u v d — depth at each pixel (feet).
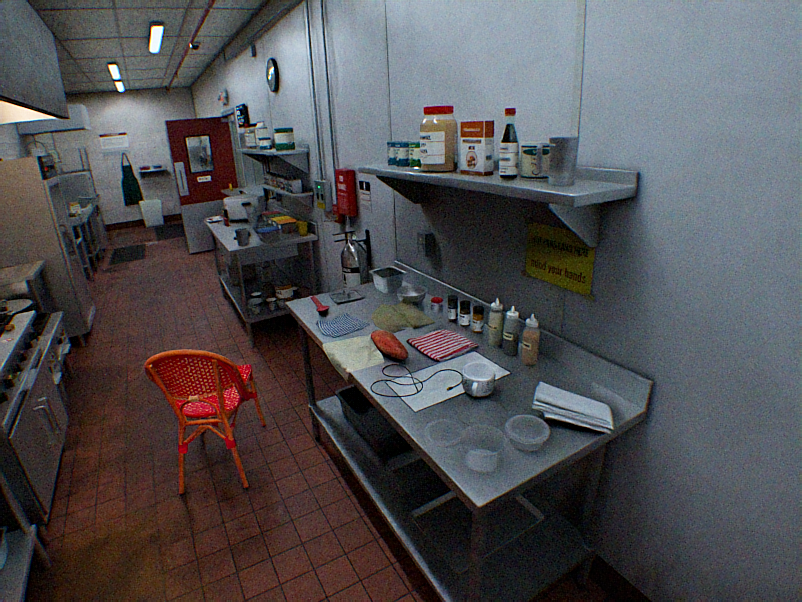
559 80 4.487
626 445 4.734
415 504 6.042
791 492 3.277
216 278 18.705
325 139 10.448
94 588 5.670
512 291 5.884
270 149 12.713
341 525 6.709
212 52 18.850
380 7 7.123
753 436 3.500
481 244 6.242
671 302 3.960
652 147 3.795
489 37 5.196
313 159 11.454
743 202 3.236
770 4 2.727
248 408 9.749
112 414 9.657
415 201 7.354
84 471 7.918
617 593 5.222
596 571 5.490
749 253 3.277
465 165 5.287
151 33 13.715
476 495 3.498
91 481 7.672
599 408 4.299
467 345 5.749
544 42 4.528
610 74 3.973
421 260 7.782
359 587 5.721
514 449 3.976
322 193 10.860
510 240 5.705
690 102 3.410
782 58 2.762
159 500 7.255
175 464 8.098
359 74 8.277
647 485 4.575
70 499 7.248
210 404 7.060
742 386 3.520
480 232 6.203
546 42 4.506
